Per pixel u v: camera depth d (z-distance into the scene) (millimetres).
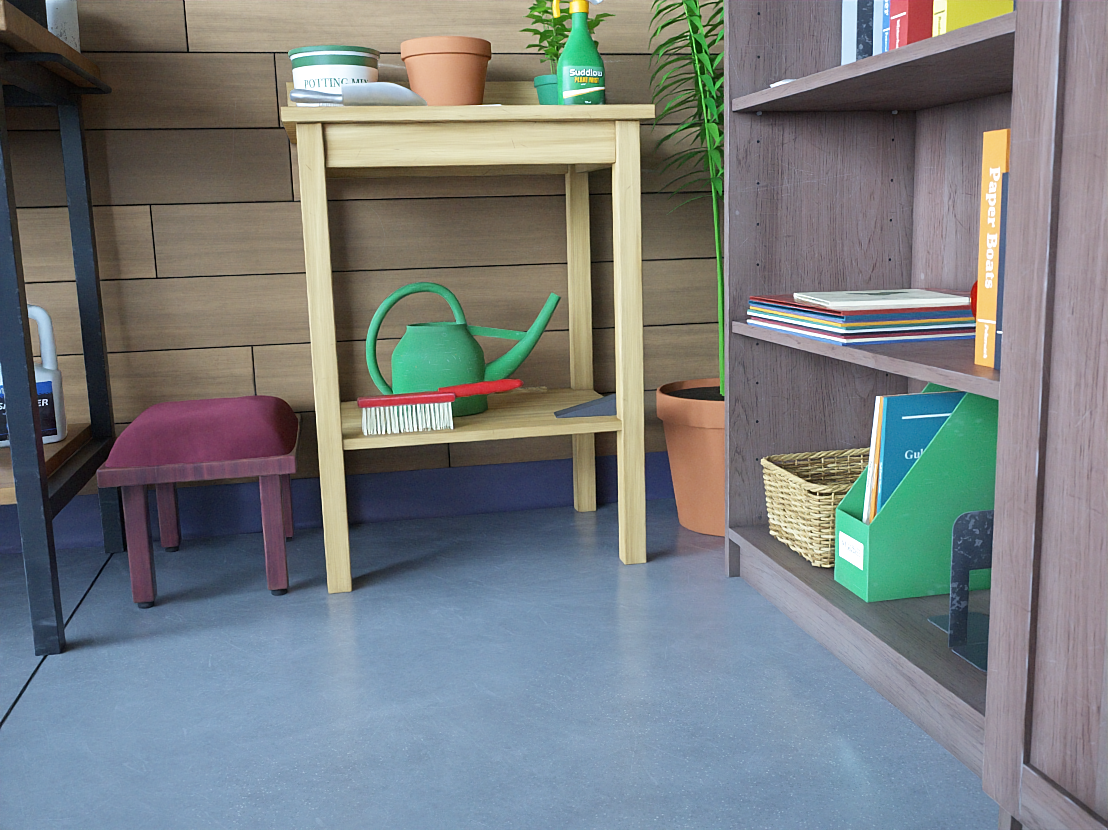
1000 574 931
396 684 1412
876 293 1542
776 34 1656
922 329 1373
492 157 1717
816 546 1545
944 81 1349
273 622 1647
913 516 1409
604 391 2252
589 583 1783
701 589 1739
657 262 2230
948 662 1220
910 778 1141
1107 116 780
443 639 1560
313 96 1701
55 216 1972
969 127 1587
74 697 1400
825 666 1430
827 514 1528
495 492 2236
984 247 1129
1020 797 924
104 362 1971
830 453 1732
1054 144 829
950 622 1253
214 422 1734
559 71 1807
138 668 1487
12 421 1481
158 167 1996
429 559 1935
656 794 1124
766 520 1788
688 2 1854
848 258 1743
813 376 1764
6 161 1437
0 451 1757
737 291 1711
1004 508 919
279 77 2015
